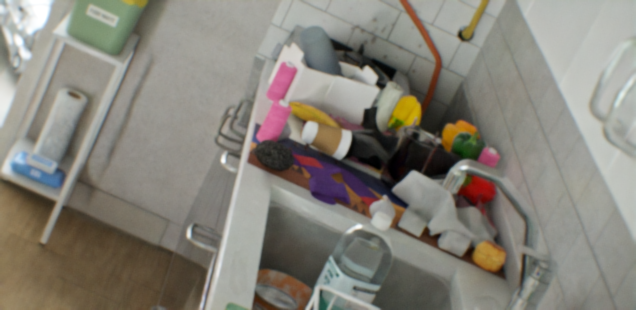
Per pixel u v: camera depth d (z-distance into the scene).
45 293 3.684
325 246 2.670
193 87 4.090
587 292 2.299
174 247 4.268
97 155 4.173
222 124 3.738
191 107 4.112
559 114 2.922
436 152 3.109
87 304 3.733
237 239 2.326
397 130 3.318
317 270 2.686
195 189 4.200
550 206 2.702
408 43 4.014
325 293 2.410
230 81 4.080
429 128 4.100
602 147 1.504
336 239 2.664
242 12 4.008
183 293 2.968
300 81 3.107
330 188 2.725
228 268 2.207
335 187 2.746
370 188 2.866
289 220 2.654
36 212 4.088
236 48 4.046
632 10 1.616
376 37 4.011
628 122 1.457
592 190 2.501
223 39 4.038
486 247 2.732
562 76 1.784
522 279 2.368
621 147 1.396
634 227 1.309
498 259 2.728
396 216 2.785
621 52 1.449
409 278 2.687
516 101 3.327
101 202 4.213
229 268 2.209
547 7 2.026
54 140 3.993
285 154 2.688
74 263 3.909
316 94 3.142
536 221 2.331
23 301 3.595
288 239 2.667
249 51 4.047
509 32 3.733
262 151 2.682
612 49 1.625
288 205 2.645
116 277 3.948
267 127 2.785
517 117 3.251
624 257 2.207
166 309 3.141
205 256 2.827
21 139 4.104
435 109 4.079
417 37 4.007
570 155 2.721
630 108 1.470
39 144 4.009
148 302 3.900
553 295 2.457
